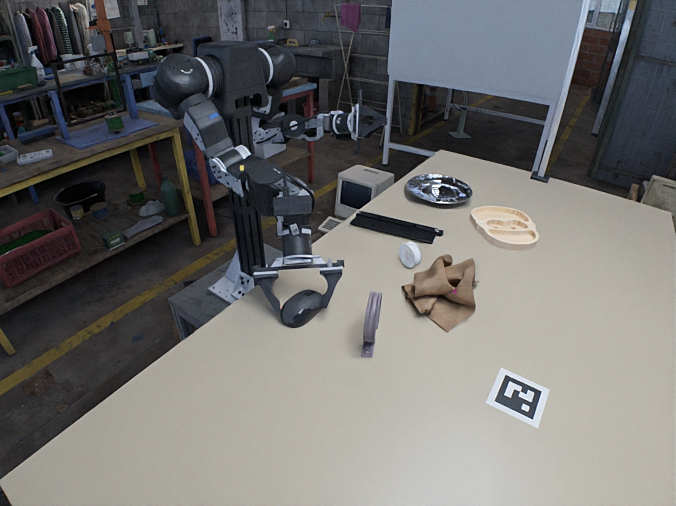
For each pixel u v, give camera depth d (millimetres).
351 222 1012
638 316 740
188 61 800
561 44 2296
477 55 2608
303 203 661
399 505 462
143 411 564
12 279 1709
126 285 2070
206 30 5226
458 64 2707
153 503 454
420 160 3621
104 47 3510
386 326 722
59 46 4273
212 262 2255
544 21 2281
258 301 774
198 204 2849
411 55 2850
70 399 1467
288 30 4467
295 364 647
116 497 457
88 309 1905
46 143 1717
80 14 4414
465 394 598
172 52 5532
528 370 635
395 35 2834
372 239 967
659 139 2920
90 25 3499
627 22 2920
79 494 455
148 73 3259
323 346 680
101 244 1970
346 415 569
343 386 612
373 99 4272
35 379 1530
